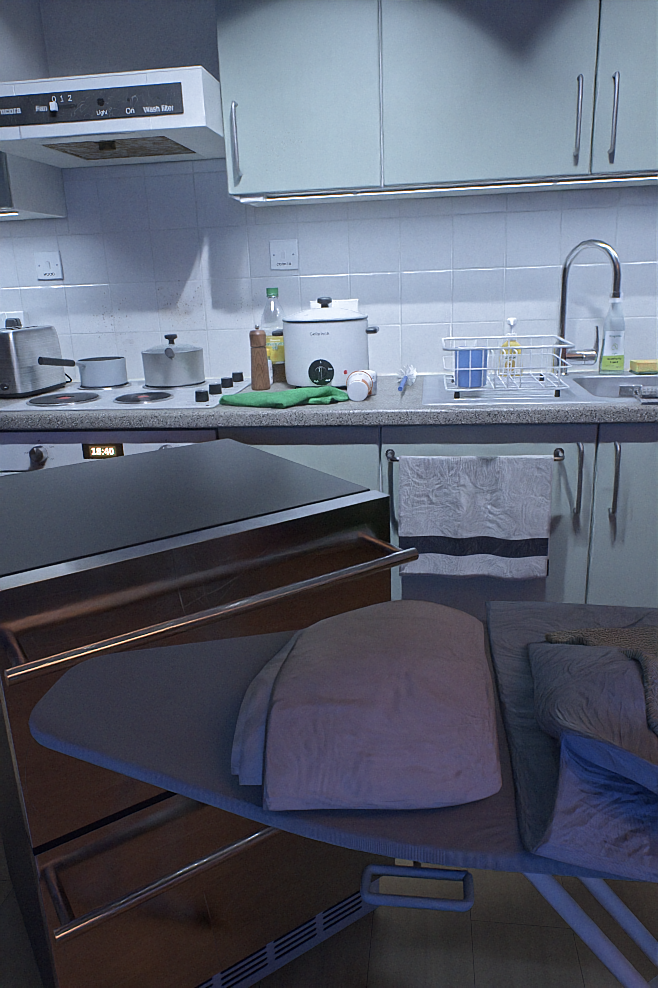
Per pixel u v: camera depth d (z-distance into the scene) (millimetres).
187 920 1097
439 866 1531
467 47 1687
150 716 633
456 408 1657
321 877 1240
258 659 721
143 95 1679
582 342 2136
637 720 499
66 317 2330
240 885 1141
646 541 1701
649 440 1634
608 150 1698
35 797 917
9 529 1049
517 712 614
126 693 671
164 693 668
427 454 1713
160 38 2062
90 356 2356
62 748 606
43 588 865
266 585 1045
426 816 504
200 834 1076
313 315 1948
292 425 1717
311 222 2144
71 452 1834
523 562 1674
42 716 640
